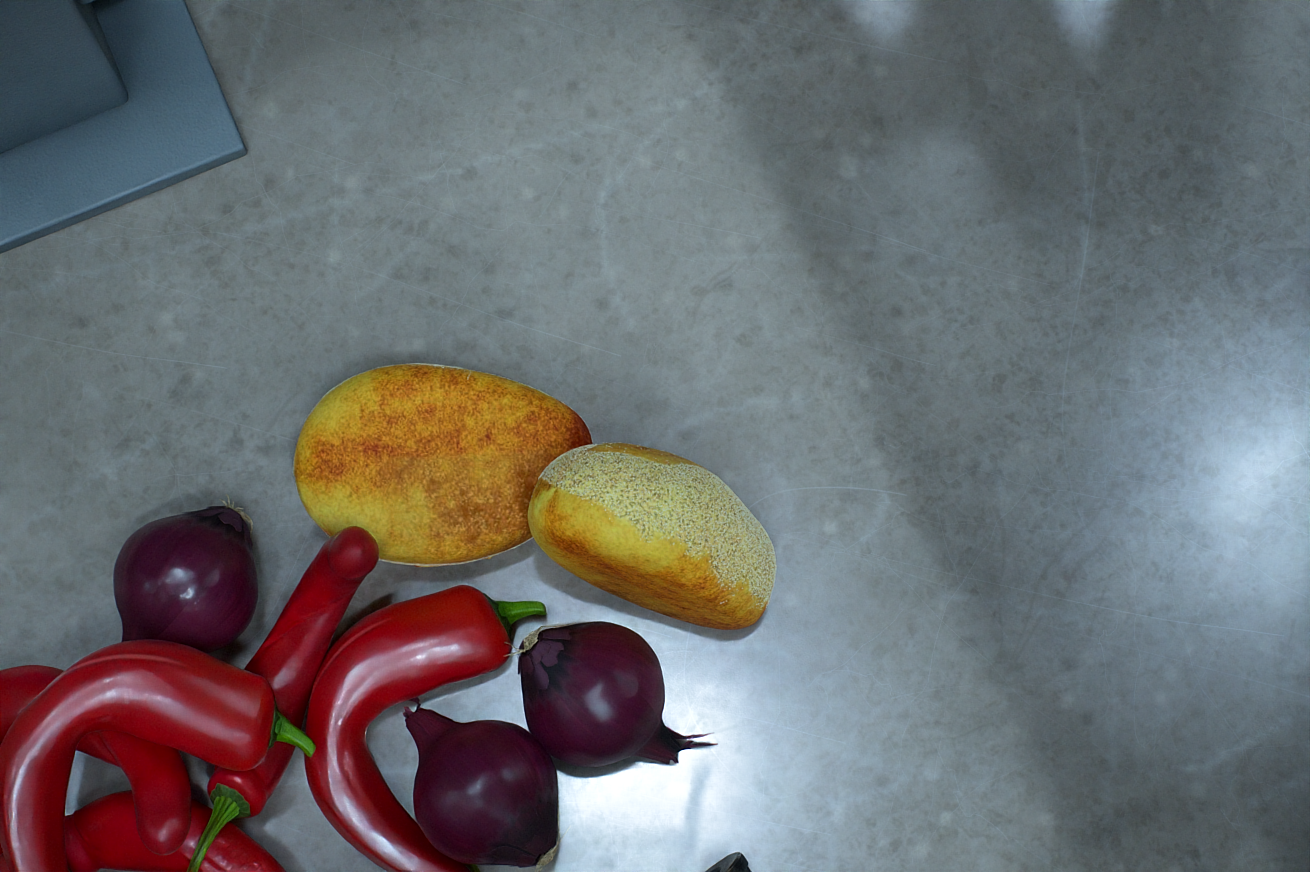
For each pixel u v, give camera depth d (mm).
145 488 1032
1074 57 1077
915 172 1065
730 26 1079
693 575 931
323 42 1077
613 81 1073
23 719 928
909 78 1074
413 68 1074
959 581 1025
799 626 1020
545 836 956
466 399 983
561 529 927
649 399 1042
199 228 1057
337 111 1069
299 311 1049
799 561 1027
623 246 1057
